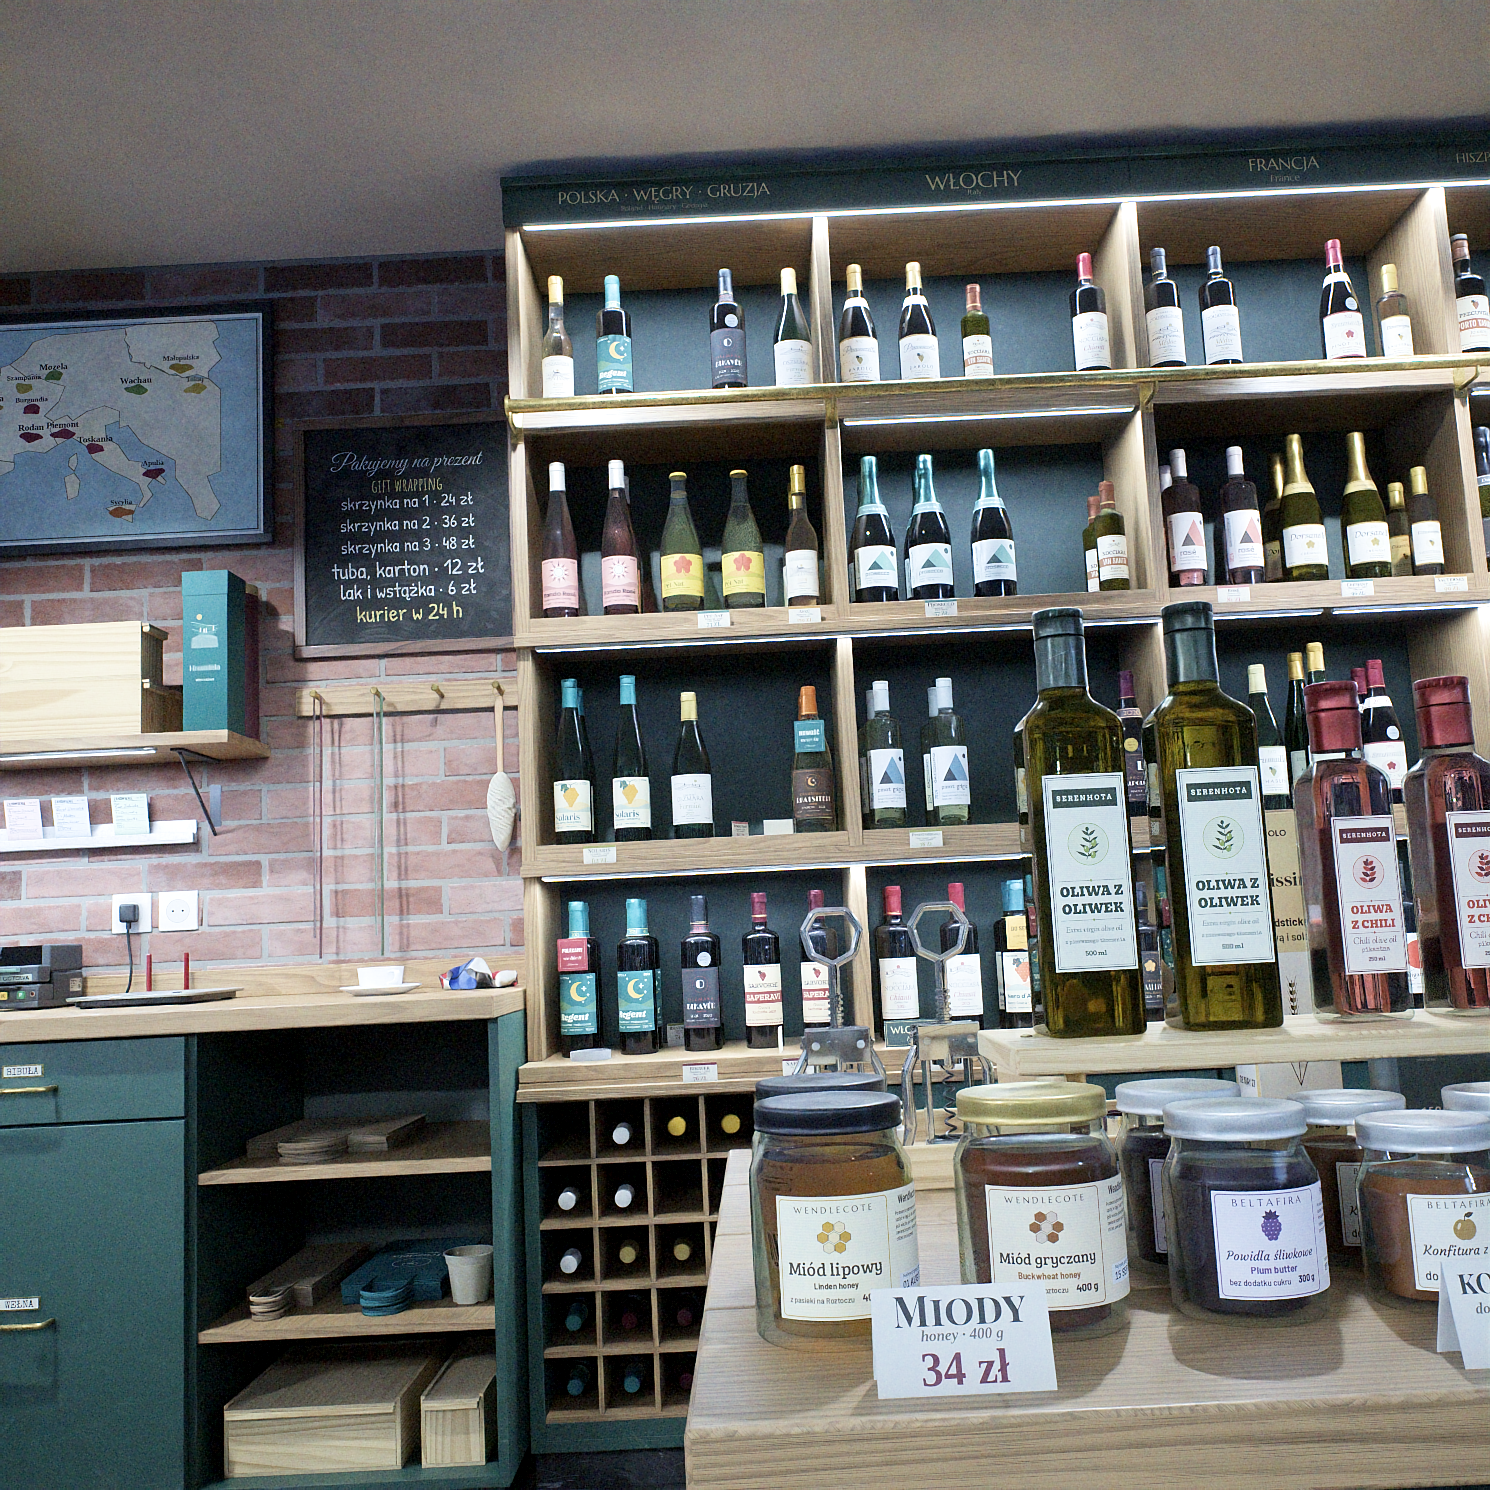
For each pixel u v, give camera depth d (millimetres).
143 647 2929
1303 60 2701
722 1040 2894
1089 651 3147
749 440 3083
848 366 2950
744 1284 753
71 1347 2395
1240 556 2885
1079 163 2933
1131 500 2981
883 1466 533
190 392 3223
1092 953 871
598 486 3198
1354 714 907
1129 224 2937
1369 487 2907
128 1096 2446
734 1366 611
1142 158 2927
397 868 3100
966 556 3175
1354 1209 725
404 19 2453
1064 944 872
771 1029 2774
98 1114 2443
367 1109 3030
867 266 3192
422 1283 2567
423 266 3271
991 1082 1059
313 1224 3001
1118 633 3134
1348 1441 534
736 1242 857
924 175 2931
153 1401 2384
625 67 2619
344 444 3212
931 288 3253
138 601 3177
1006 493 3193
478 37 2512
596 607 3164
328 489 3199
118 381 3227
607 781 3115
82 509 3190
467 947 3080
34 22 2414
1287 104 2846
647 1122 2634
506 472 3203
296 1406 2444
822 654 3149
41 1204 2424
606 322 2965
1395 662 3142
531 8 2441
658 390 3226
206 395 3222
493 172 2953
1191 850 880
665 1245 2854
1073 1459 533
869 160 2914
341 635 3157
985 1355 566
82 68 2544
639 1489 2582
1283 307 3245
